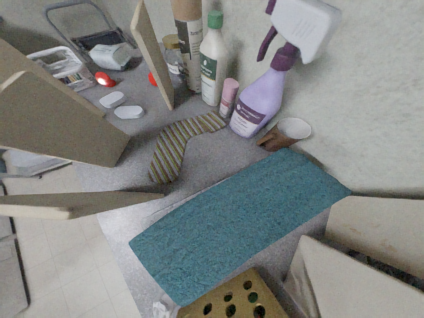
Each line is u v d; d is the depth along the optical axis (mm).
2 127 143
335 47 168
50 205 97
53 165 1120
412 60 132
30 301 883
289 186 185
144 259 150
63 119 195
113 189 299
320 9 110
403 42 130
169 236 159
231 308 206
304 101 244
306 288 197
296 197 179
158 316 197
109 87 427
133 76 448
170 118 377
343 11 146
